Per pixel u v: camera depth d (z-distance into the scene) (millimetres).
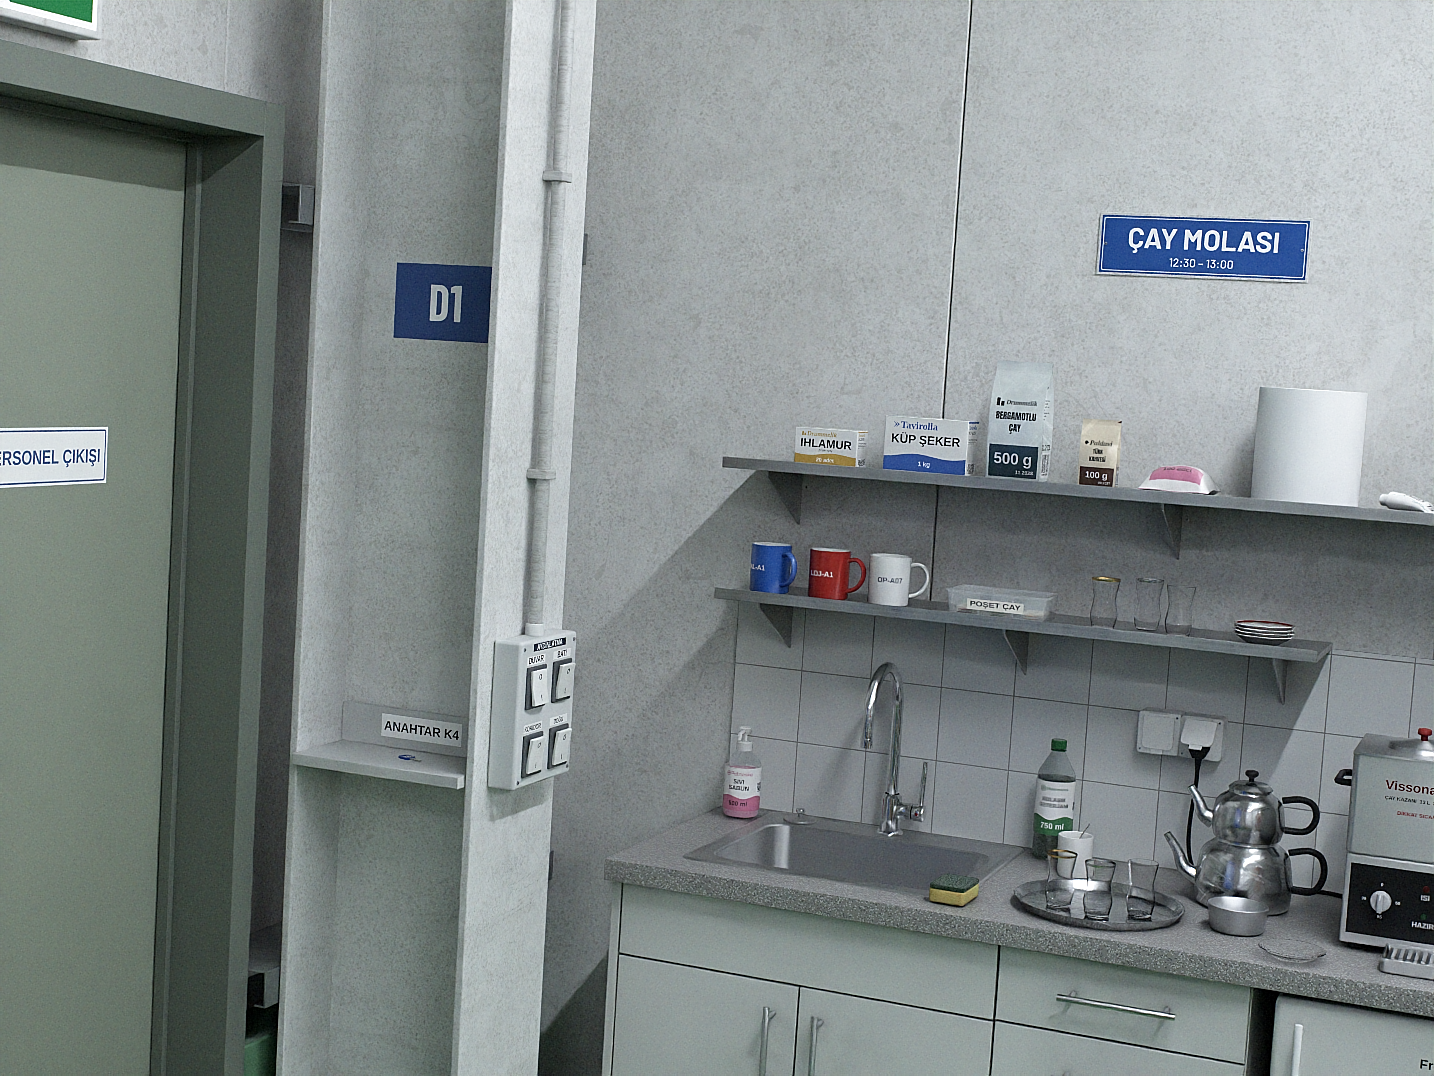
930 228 4225
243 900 3600
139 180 3405
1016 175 4153
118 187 3358
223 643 3547
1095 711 4140
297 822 3640
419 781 3507
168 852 3596
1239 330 4004
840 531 4332
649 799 4531
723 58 4376
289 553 3859
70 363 3289
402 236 3653
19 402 3190
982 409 4204
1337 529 3954
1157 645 3851
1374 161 3894
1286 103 3949
